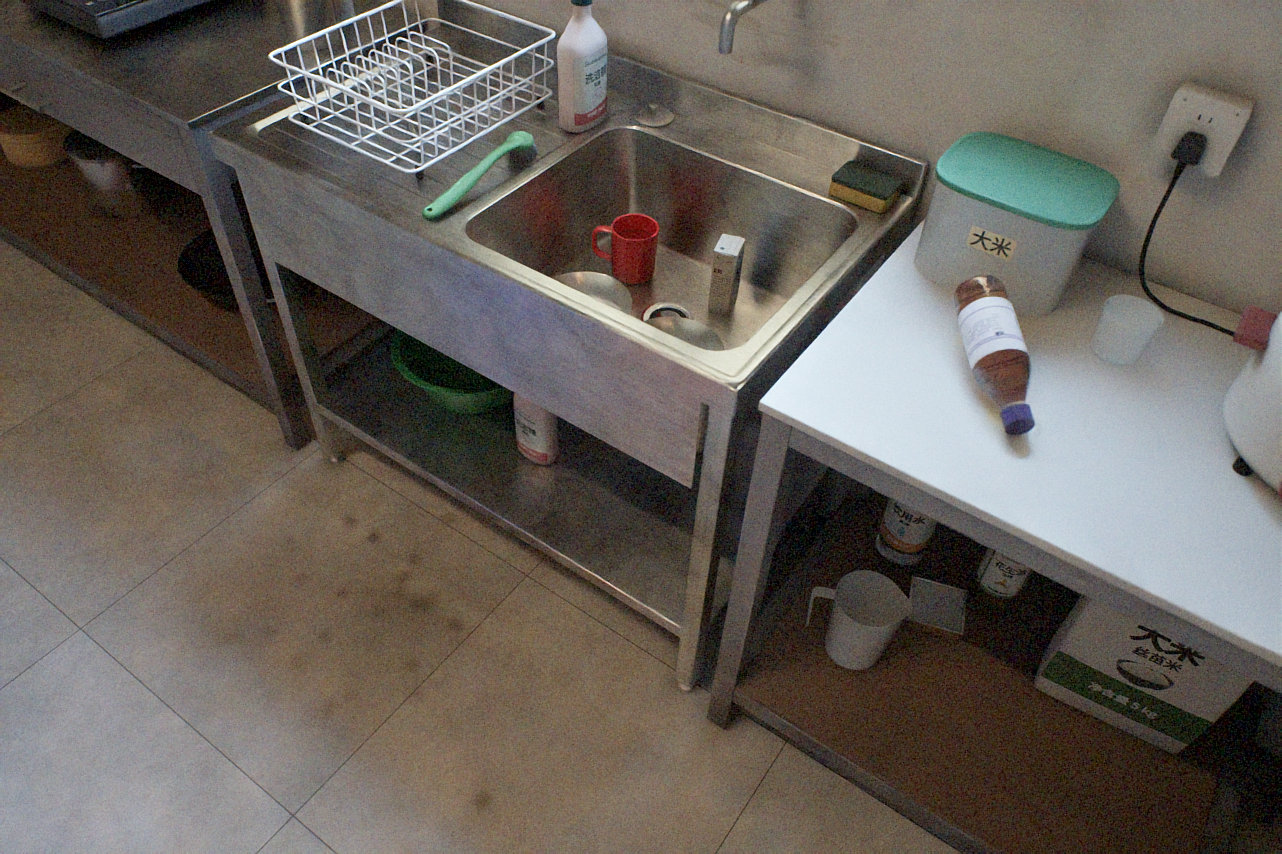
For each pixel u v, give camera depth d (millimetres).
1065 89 1228
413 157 1476
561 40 1448
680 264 1634
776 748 1648
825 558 1759
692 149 1518
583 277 1508
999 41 1241
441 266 1329
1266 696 1549
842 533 1802
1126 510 1009
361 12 1839
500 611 1823
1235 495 1030
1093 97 1214
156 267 2285
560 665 1746
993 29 1237
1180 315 1246
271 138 1502
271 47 1717
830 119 1455
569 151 1495
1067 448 1071
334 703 1676
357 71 1520
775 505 1217
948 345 1191
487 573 1885
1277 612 923
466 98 1615
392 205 1368
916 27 1295
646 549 1693
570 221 1571
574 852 1511
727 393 1131
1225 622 912
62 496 1980
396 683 1708
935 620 1624
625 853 1513
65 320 2378
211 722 1641
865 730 1506
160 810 1531
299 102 1575
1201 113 1113
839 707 1533
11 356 2277
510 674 1729
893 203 1416
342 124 1541
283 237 1561
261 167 1459
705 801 1577
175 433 2119
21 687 1673
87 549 1888
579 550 1686
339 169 1444
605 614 1828
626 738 1651
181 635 1759
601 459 1842
